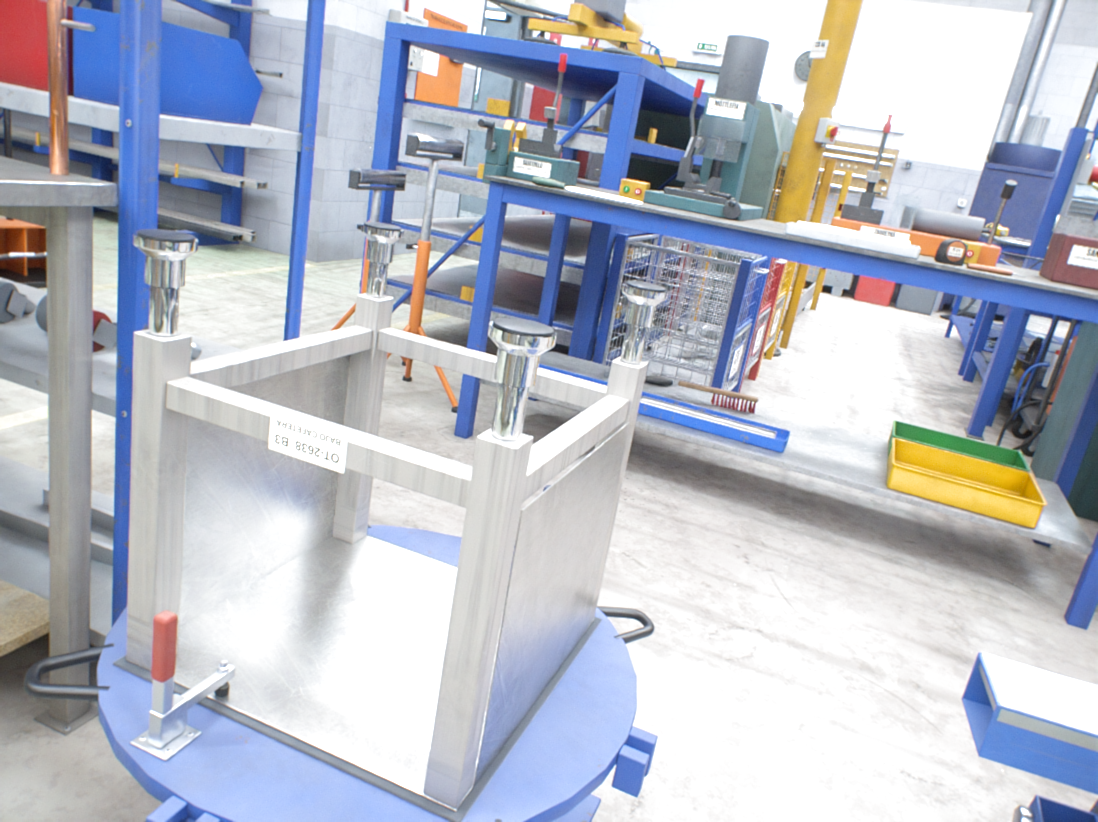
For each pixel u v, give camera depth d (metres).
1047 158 8.647
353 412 1.290
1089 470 3.202
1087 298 2.162
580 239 4.381
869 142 8.840
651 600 2.074
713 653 1.895
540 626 0.976
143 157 1.163
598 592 1.236
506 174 2.808
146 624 0.972
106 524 1.728
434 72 6.309
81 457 1.250
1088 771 0.398
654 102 4.482
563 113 8.276
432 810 0.862
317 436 0.828
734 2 9.020
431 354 1.223
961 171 8.594
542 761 0.963
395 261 6.201
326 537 1.344
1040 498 2.408
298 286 1.548
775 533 2.600
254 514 1.153
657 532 2.459
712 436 2.693
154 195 1.197
